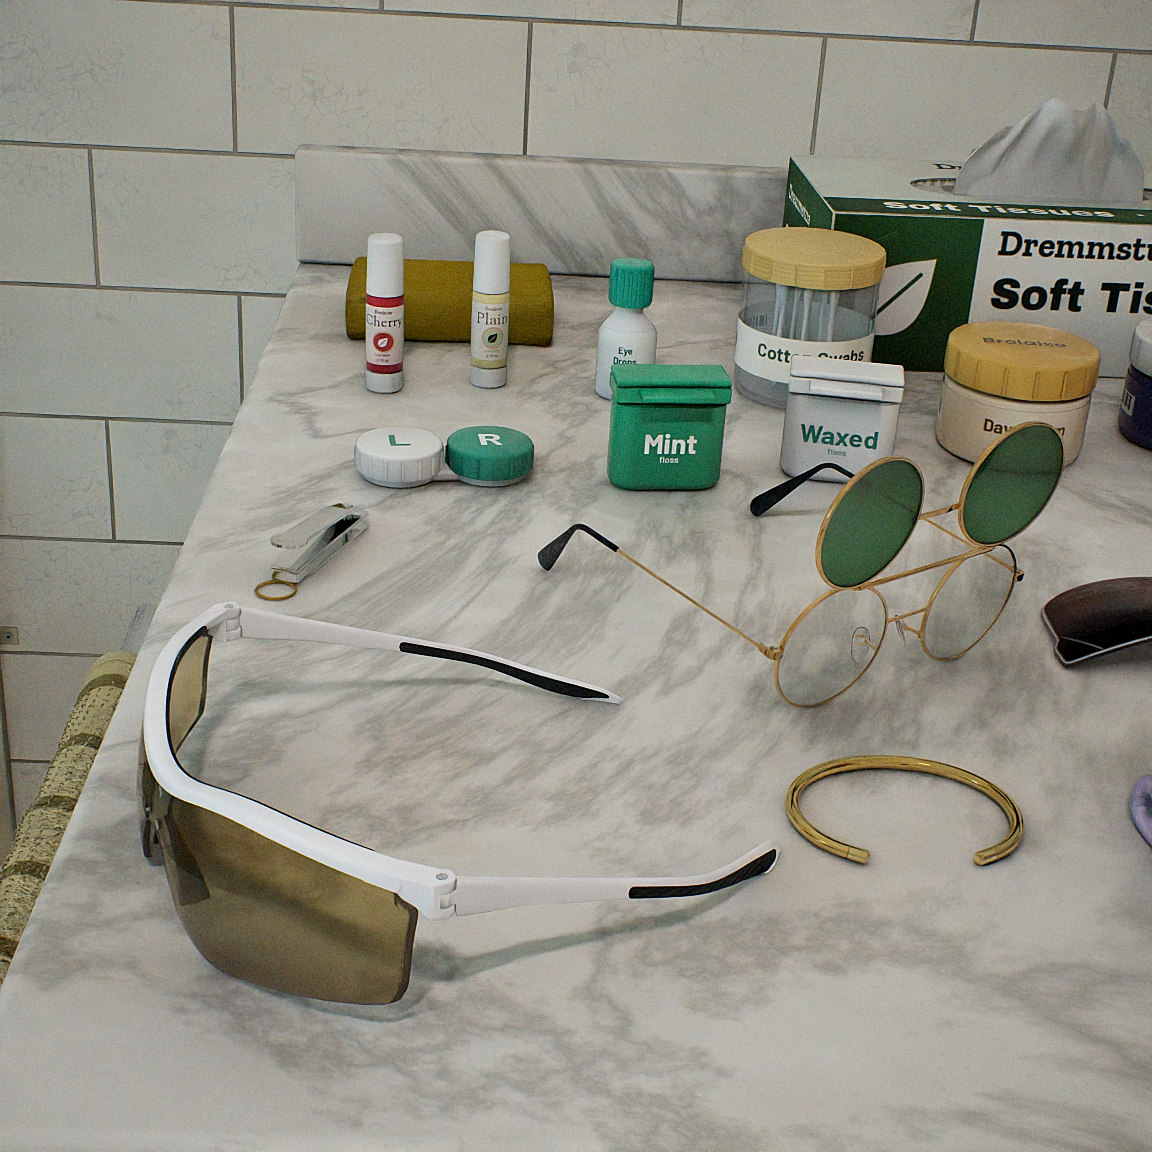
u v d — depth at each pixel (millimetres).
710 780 494
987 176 839
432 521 643
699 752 508
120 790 474
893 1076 389
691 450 671
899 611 597
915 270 805
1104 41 911
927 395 798
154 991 401
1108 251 807
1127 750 522
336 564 606
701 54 909
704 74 914
